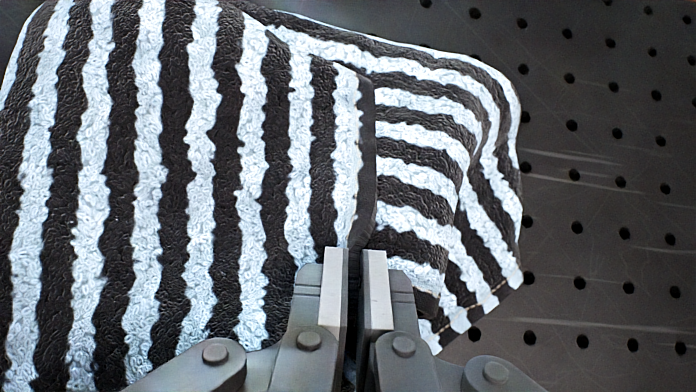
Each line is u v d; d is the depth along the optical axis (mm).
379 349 110
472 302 212
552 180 241
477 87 195
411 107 184
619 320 232
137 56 159
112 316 147
